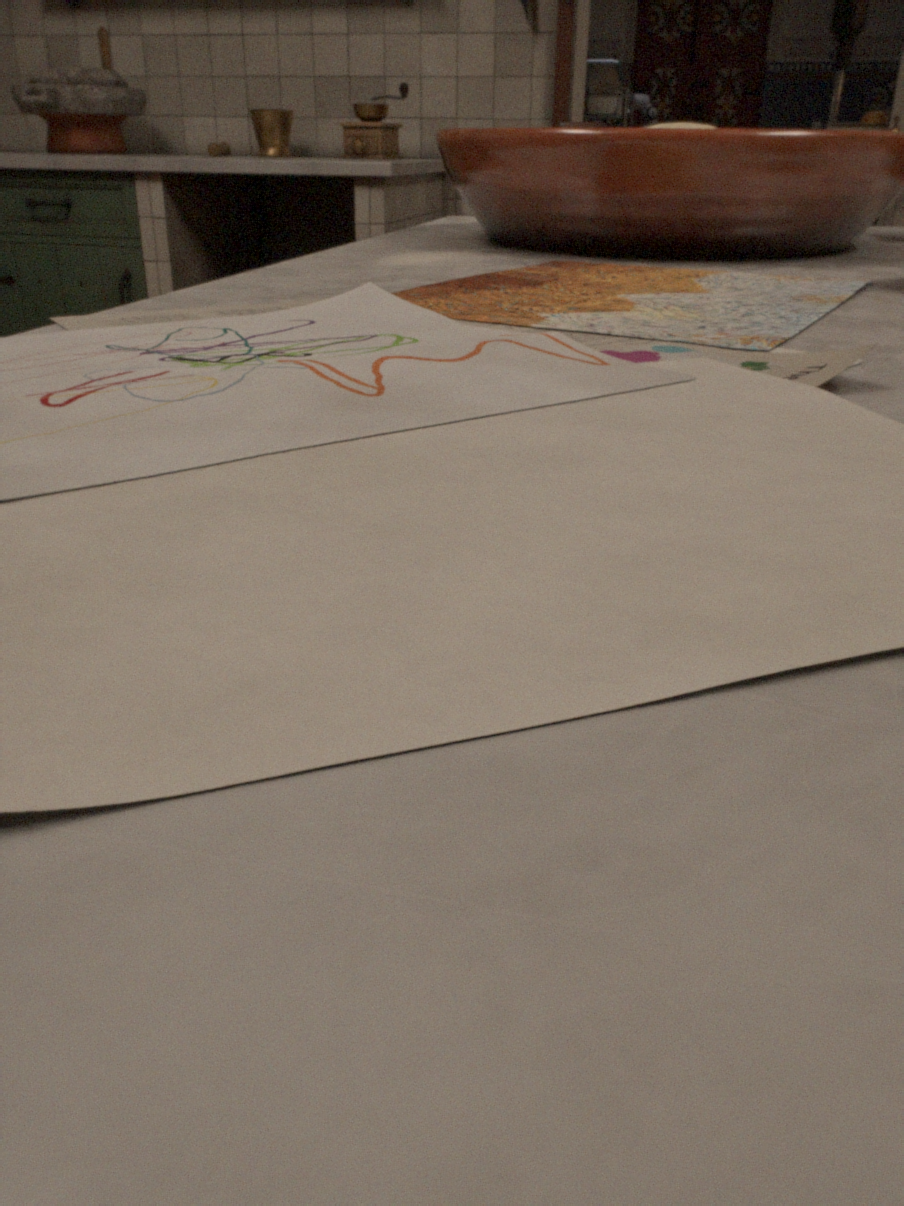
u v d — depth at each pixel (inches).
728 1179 3.10
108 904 4.18
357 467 9.66
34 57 112.64
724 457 10.19
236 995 3.74
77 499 8.76
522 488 9.20
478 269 25.93
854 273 26.04
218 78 109.26
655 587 7.16
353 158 101.03
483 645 6.34
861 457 10.29
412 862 4.45
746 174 26.38
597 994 3.77
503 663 6.12
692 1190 3.07
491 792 4.94
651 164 26.46
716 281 23.90
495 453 10.17
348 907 4.18
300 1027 3.61
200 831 4.63
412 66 104.57
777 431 11.18
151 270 95.36
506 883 4.33
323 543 7.87
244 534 8.03
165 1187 3.06
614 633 6.50
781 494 9.04
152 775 4.98
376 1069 3.45
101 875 4.35
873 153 27.09
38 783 4.83
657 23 391.44
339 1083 3.40
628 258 28.96
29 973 3.83
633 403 12.21
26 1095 3.34
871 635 6.43
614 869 4.42
